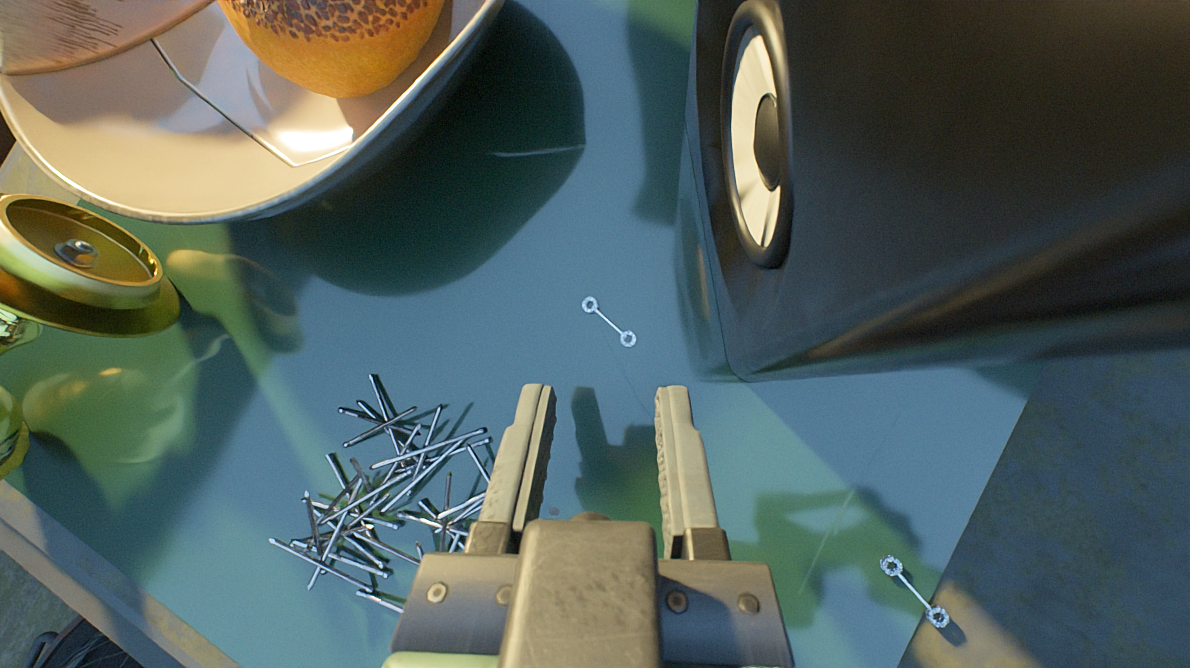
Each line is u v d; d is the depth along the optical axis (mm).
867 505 186
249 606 217
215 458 229
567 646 69
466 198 226
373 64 191
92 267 203
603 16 227
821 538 187
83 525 235
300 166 226
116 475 235
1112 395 180
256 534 221
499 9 165
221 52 244
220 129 234
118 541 231
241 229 242
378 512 214
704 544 107
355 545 211
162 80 231
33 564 256
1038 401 183
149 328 209
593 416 205
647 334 206
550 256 217
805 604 185
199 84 238
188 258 244
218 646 217
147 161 208
